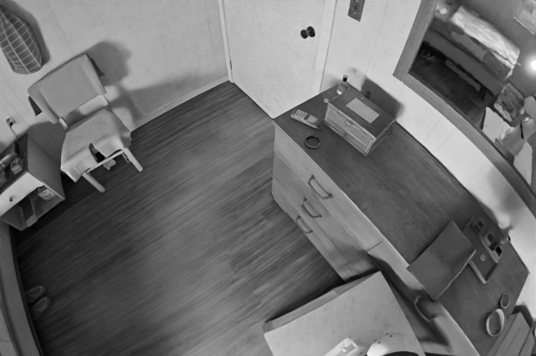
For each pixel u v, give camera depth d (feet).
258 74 6.211
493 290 2.054
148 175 6.199
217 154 6.443
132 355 4.042
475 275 2.194
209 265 5.043
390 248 2.531
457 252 2.241
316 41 3.879
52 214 5.675
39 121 4.802
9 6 2.581
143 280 4.874
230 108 7.259
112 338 4.197
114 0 4.112
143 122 7.047
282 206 5.280
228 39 6.461
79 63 4.303
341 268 4.244
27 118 4.507
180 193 5.913
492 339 1.739
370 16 2.743
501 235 2.387
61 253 5.129
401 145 3.157
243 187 5.943
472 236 2.428
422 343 2.866
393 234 2.551
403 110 3.177
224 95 7.557
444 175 2.894
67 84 4.451
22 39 3.177
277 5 4.084
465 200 2.691
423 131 3.049
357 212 2.857
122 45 5.017
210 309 4.582
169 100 7.129
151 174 6.211
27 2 2.837
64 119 5.283
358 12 2.838
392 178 2.906
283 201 5.043
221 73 7.585
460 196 2.725
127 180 6.146
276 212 5.600
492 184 2.368
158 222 5.550
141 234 5.406
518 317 2.038
